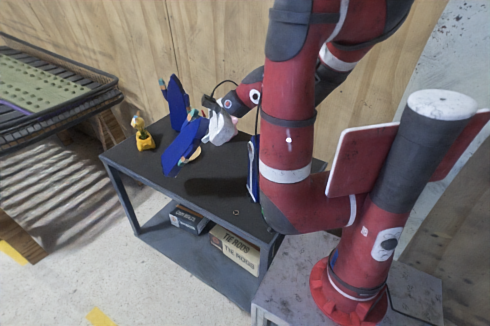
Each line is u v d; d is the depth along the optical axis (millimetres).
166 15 1432
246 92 861
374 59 1024
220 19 1275
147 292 1656
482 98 712
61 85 1833
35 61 2242
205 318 1548
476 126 517
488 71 681
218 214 1082
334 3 406
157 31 1527
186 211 1763
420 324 785
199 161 1316
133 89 1953
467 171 1076
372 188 577
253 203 1122
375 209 575
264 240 995
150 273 1741
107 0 1607
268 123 509
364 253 651
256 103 848
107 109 1972
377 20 457
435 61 711
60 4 1860
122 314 1574
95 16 1739
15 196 2228
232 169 1273
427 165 473
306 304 814
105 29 1756
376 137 485
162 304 1606
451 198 1164
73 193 2241
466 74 699
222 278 1547
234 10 1214
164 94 1351
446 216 1219
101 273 1748
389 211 556
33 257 1789
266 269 1087
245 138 1449
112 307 1602
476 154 1031
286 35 422
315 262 908
